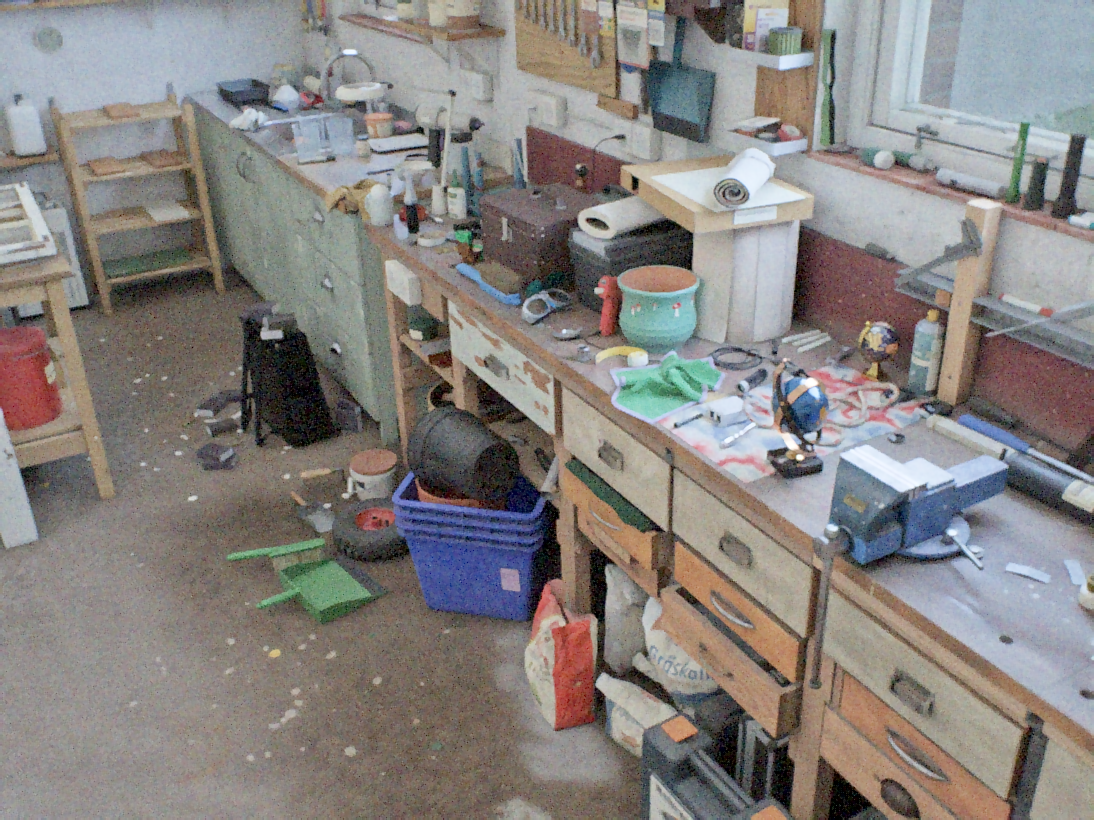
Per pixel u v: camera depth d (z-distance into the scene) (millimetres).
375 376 3652
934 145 2132
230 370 4388
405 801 2334
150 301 5125
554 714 2496
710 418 2026
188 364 4452
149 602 2999
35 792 2385
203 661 2767
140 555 3207
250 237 4754
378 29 4303
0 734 2550
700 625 2022
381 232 3142
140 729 2553
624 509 2183
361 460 3429
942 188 2019
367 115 4139
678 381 2102
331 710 2594
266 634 2859
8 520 3224
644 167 2441
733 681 1967
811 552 1696
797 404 1767
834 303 2343
